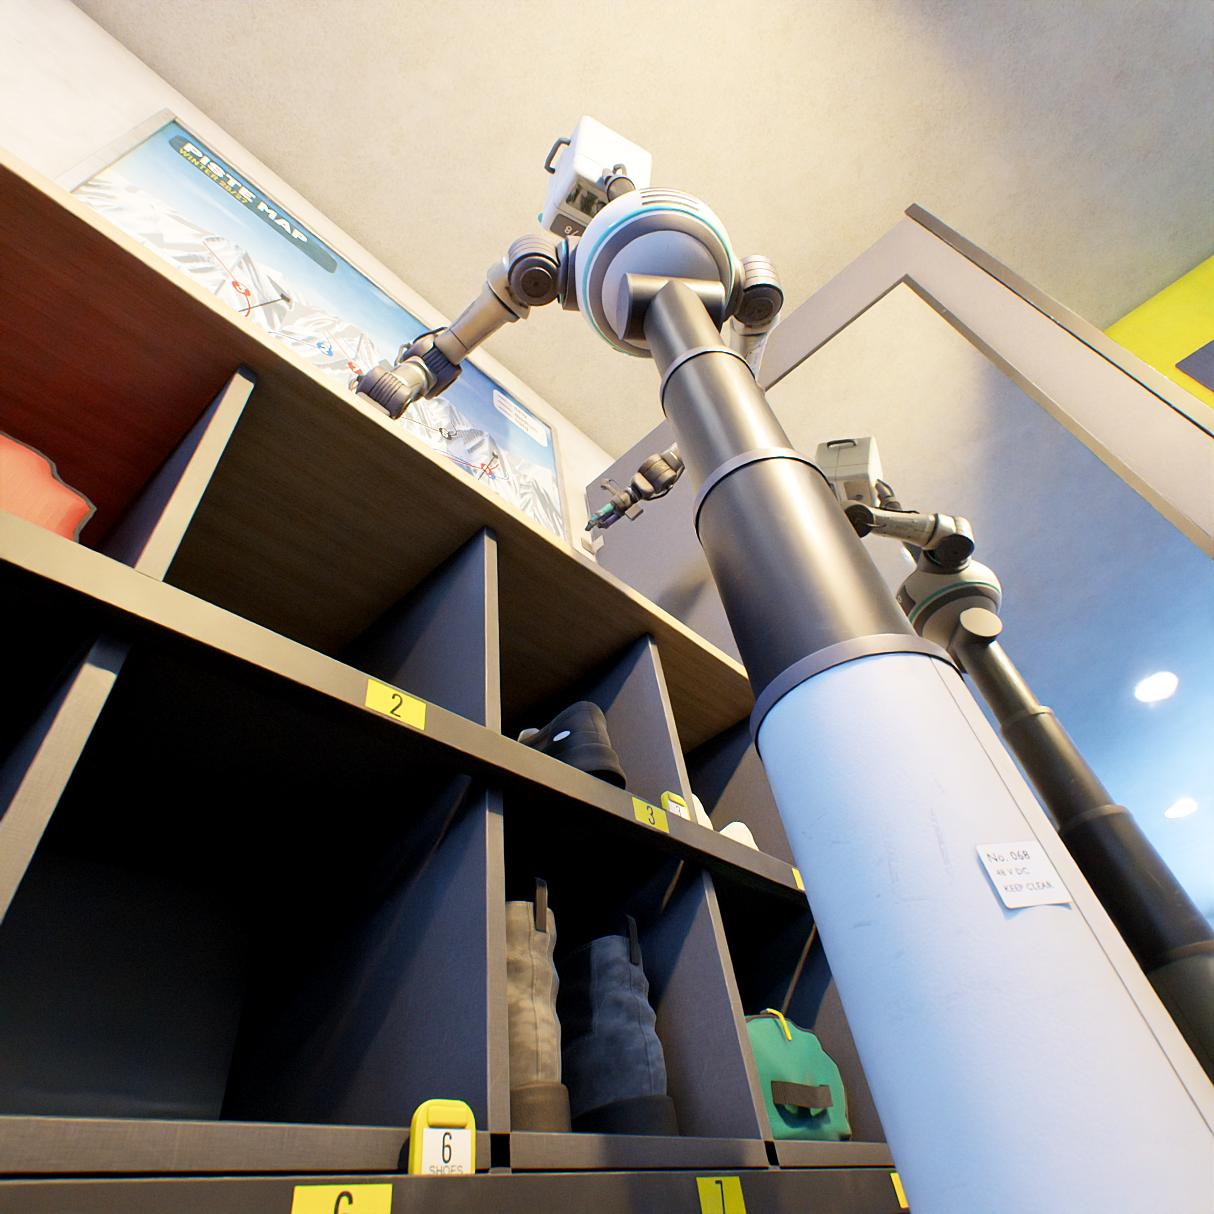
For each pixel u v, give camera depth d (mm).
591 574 919
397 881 609
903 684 449
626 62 1796
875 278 1719
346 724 513
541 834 740
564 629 982
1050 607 1044
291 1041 599
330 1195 325
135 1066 594
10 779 378
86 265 596
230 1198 299
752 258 1187
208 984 668
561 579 917
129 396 676
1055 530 1095
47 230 575
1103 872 851
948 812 387
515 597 927
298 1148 348
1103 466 1094
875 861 388
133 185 1334
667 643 1033
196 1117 605
